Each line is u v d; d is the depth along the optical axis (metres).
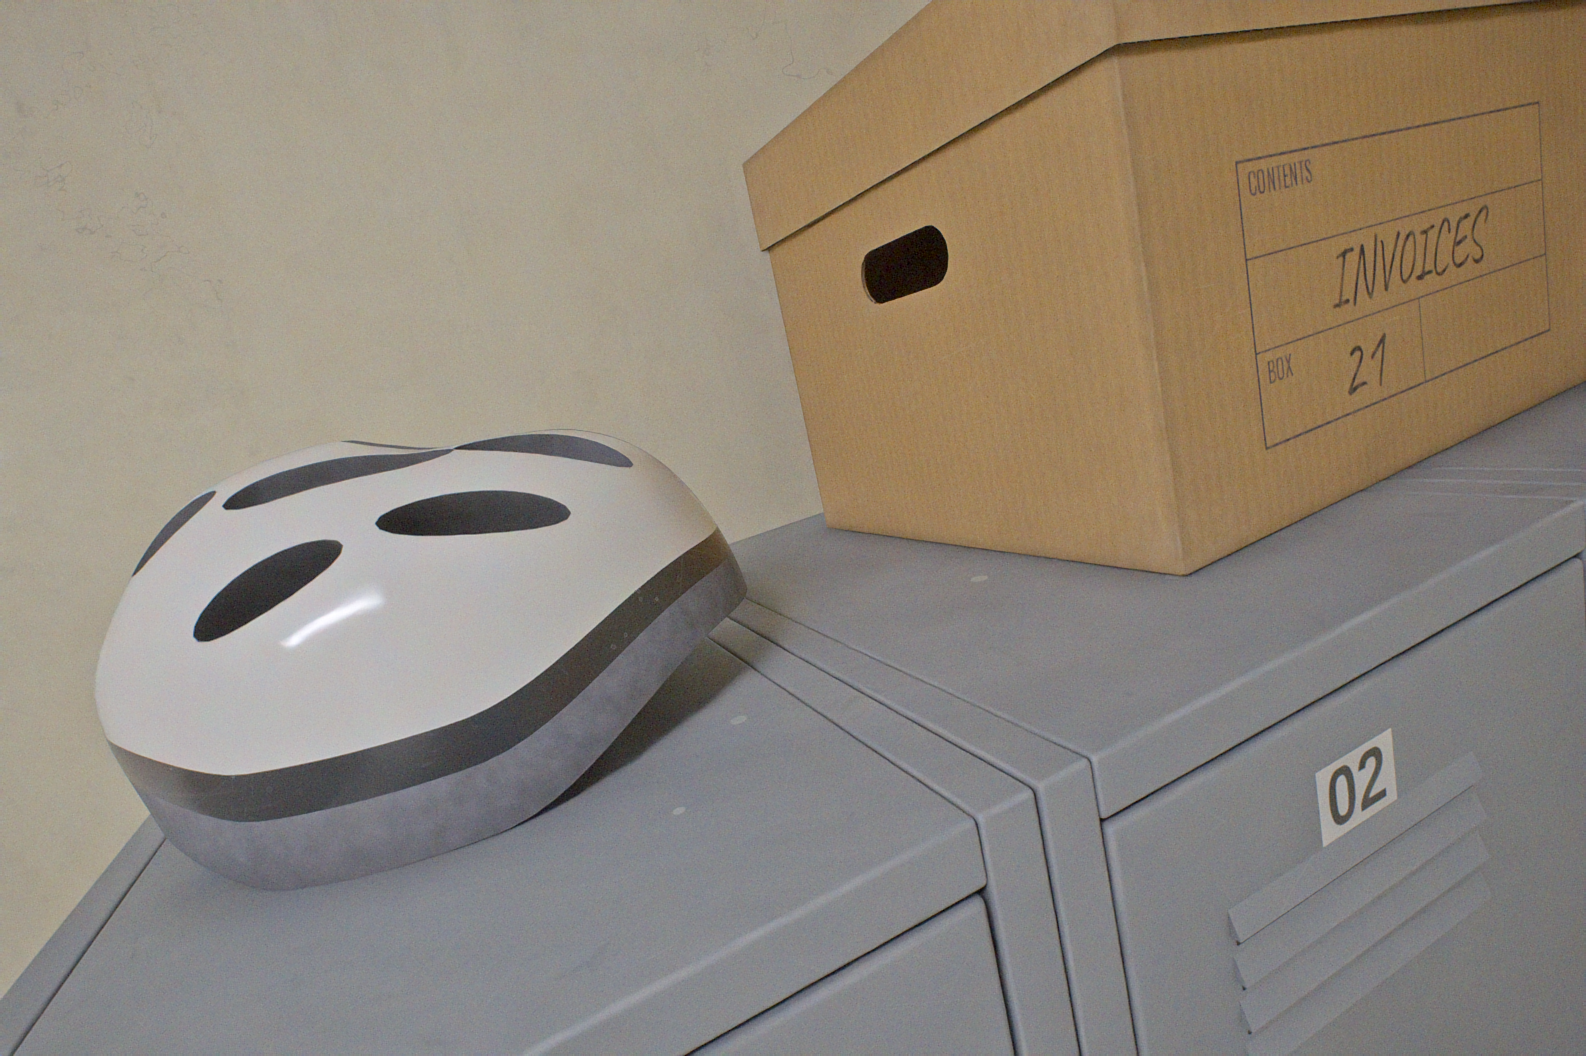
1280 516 0.366
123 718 0.287
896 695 0.302
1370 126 0.373
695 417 0.653
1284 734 0.261
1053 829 0.227
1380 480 0.398
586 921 0.216
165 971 0.245
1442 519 0.333
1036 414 0.391
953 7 0.363
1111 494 0.364
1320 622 0.273
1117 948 0.240
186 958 0.249
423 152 0.563
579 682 0.287
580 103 0.600
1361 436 0.388
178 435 0.523
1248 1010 0.263
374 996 0.208
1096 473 0.368
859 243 0.481
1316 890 0.268
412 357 0.571
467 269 0.580
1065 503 0.390
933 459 0.476
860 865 0.209
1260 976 0.261
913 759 0.254
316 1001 0.212
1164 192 0.320
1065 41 0.317
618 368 0.627
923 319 0.448
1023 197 0.363
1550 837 0.328
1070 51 0.317
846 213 0.485
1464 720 0.298
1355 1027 0.288
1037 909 0.227
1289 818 0.265
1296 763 0.264
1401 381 0.399
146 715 0.281
